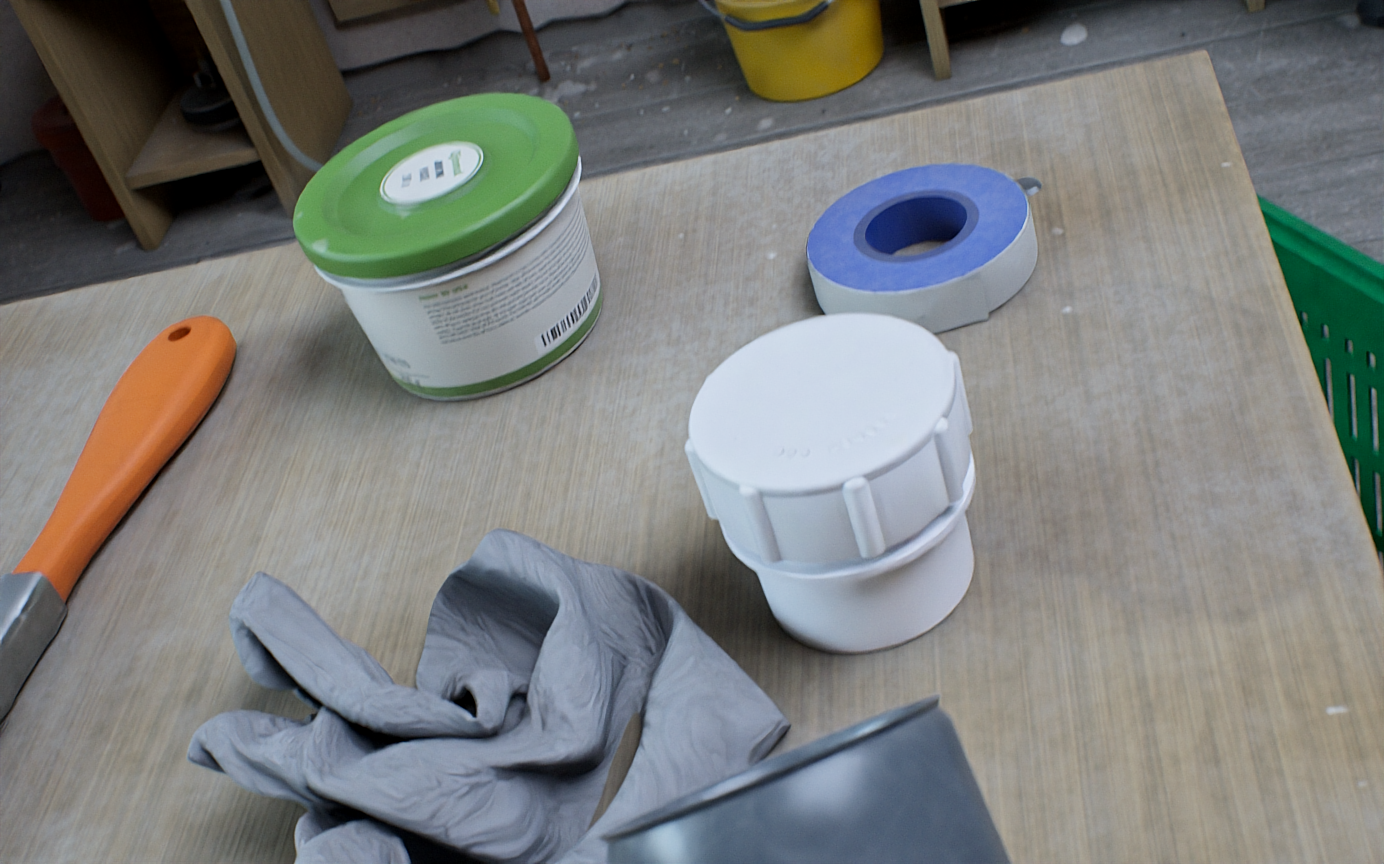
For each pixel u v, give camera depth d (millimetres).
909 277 408
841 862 192
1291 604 318
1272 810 286
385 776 311
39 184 2497
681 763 316
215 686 385
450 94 2343
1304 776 290
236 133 2186
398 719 323
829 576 321
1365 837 278
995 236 411
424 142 455
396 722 323
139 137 2232
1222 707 305
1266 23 1899
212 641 398
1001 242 409
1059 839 293
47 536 424
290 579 407
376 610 390
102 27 2188
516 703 339
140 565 428
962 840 199
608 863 211
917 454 310
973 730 316
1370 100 1731
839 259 422
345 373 470
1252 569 327
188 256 2190
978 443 377
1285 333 376
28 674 404
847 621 333
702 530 380
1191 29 1933
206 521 435
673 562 374
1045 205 439
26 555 420
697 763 316
